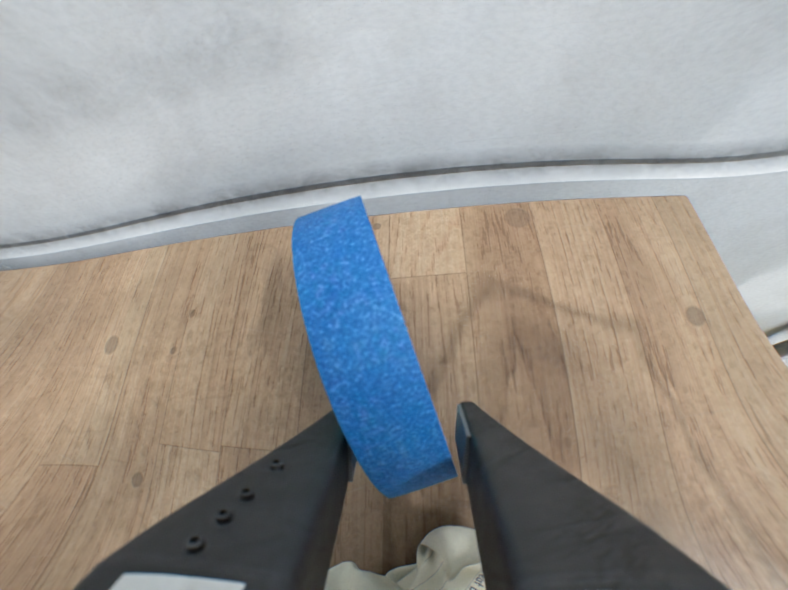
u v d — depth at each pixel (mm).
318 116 218
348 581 104
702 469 122
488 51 179
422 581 111
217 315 203
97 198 267
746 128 205
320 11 160
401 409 77
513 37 171
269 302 202
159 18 155
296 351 183
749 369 138
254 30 166
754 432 126
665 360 149
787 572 107
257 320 197
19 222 290
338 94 205
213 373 184
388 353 76
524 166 257
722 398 134
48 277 256
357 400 76
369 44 177
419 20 165
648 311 163
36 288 251
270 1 153
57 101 191
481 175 266
